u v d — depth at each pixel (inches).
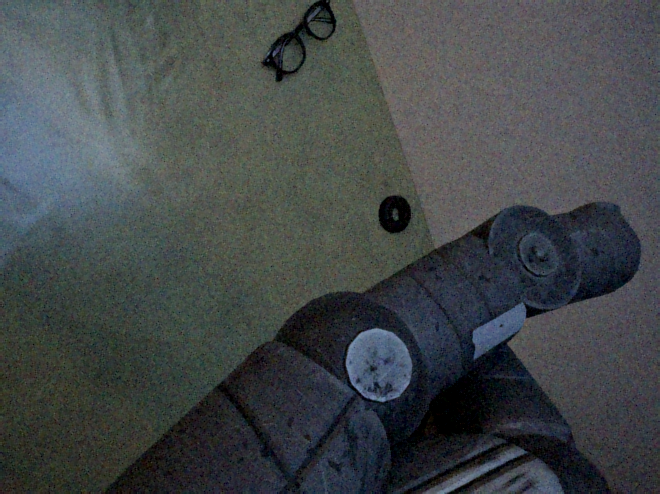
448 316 3.40
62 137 20.78
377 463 2.79
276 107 26.16
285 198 26.75
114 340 22.35
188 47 23.46
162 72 22.87
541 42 21.37
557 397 30.89
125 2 21.83
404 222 30.74
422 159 30.14
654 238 21.62
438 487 2.75
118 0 21.67
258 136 25.69
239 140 25.12
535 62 21.99
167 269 23.49
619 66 19.49
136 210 22.57
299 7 26.58
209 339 24.82
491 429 3.37
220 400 2.89
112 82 21.73
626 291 23.85
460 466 2.88
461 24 23.88
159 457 2.68
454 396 3.88
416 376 3.10
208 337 24.79
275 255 26.60
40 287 20.64
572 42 20.40
